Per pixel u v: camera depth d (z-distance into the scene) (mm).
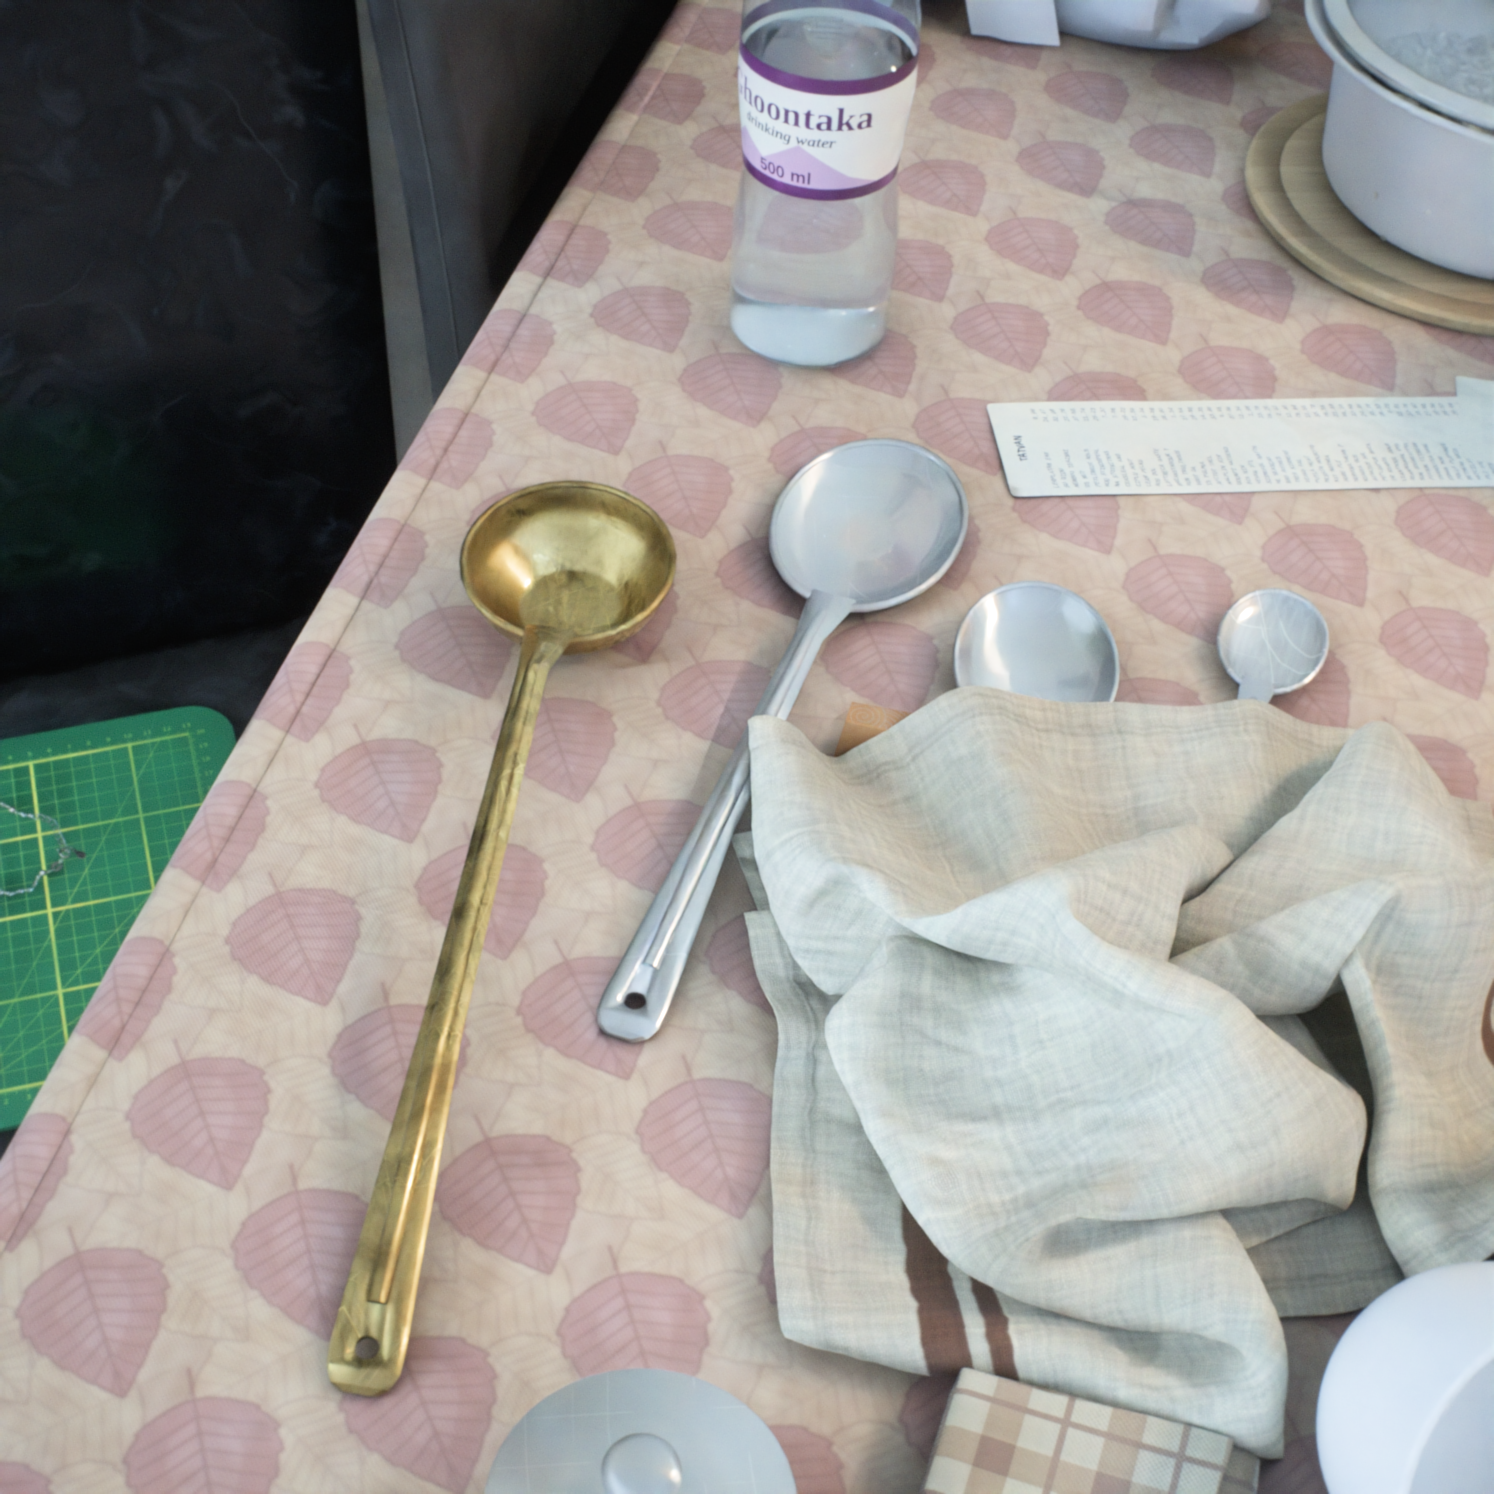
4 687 1177
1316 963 641
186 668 1192
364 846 716
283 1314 600
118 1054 657
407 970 683
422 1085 630
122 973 677
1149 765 744
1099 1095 623
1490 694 789
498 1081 656
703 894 697
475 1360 594
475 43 933
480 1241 619
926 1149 625
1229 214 993
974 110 1043
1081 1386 582
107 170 1029
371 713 757
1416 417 897
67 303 1064
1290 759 752
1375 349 928
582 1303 608
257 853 712
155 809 1117
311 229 1083
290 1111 646
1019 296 941
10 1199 620
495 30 955
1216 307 943
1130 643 798
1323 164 1012
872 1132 631
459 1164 636
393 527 822
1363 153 950
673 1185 635
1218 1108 600
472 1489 569
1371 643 804
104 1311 598
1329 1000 686
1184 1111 603
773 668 780
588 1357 597
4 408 1084
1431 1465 577
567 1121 648
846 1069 639
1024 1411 572
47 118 1004
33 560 1142
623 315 918
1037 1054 644
